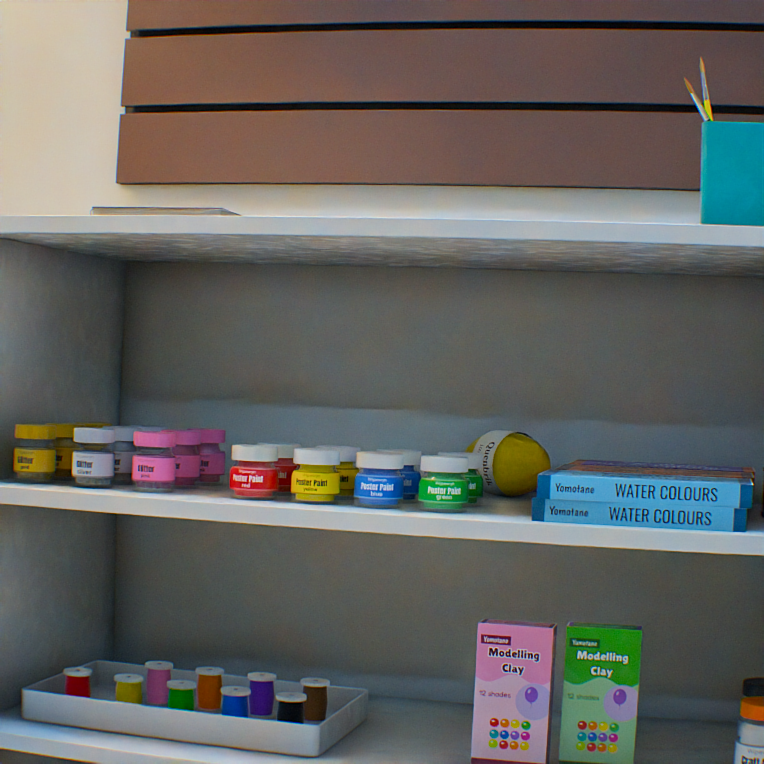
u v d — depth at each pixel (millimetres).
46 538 1715
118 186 1918
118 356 1894
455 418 1799
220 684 1667
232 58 1862
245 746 1513
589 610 1759
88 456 1544
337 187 1847
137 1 1895
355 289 1830
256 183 1870
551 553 1771
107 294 1853
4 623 1618
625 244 1388
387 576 1818
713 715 1722
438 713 1732
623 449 1751
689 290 1733
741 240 1338
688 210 1744
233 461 1867
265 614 1856
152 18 1890
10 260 1605
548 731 1473
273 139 1848
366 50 1820
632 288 1749
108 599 1888
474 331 1795
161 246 1638
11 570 1633
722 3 1716
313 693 1628
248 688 1580
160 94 1886
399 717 1703
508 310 1785
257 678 1641
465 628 1795
